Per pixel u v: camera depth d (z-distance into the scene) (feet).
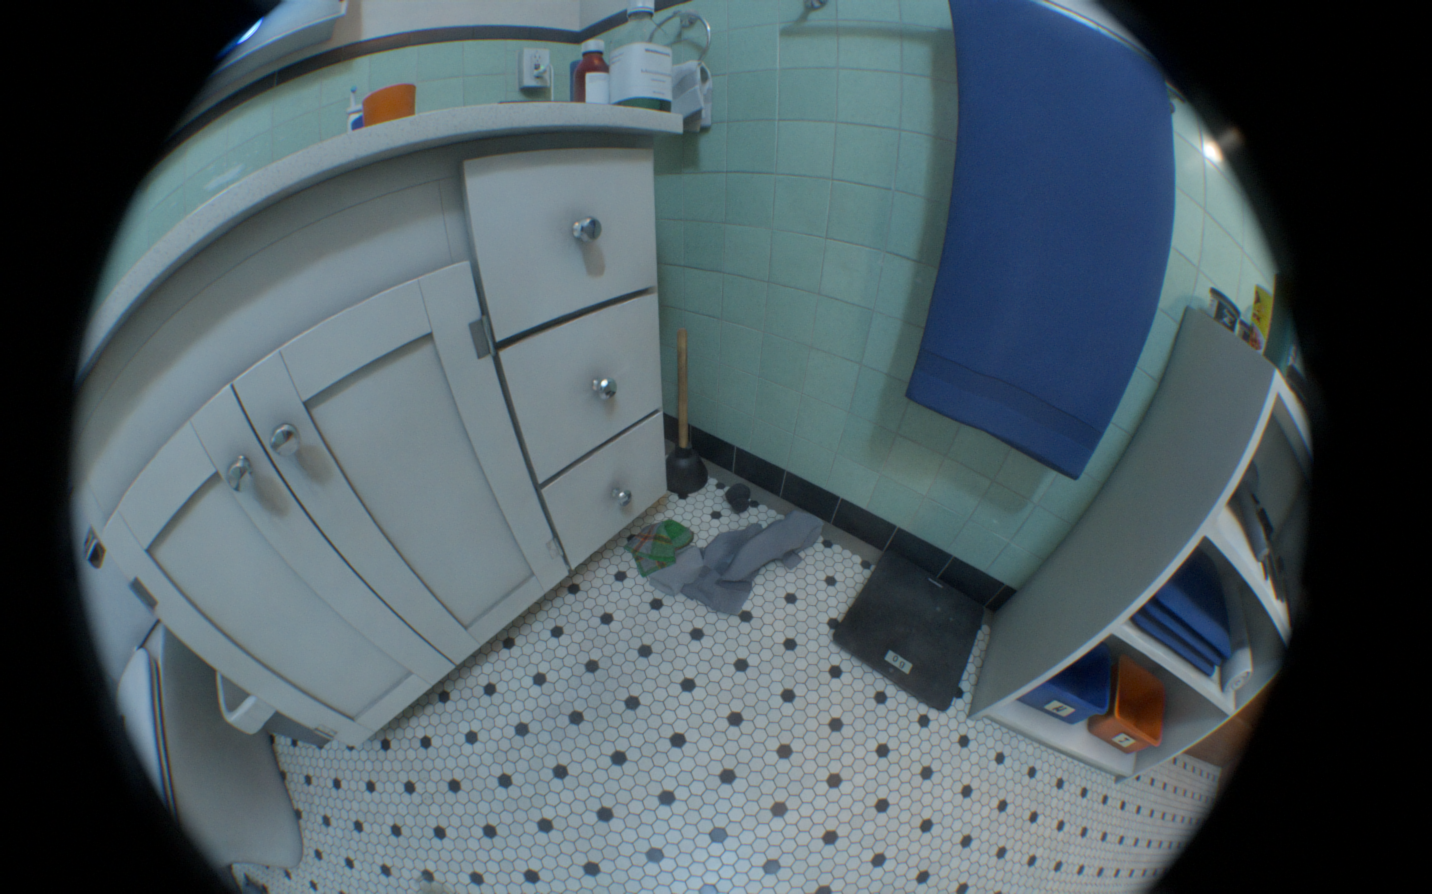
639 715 1.941
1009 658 1.660
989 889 0.736
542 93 1.876
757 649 2.267
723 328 2.717
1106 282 0.775
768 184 1.862
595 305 1.647
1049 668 1.176
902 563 2.629
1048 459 1.351
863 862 1.172
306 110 0.644
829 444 2.659
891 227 1.588
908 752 1.645
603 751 1.762
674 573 2.666
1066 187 0.692
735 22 1.177
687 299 2.772
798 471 2.991
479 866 1.092
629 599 2.548
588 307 1.622
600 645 2.280
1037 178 0.762
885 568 2.605
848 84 1.184
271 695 0.753
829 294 2.059
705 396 3.230
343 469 0.976
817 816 1.440
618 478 2.267
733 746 1.800
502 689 1.990
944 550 2.402
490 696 1.945
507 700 1.939
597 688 2.058
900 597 2.408
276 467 0.746
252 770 0.686
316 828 0.812
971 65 0.601
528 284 1.270
